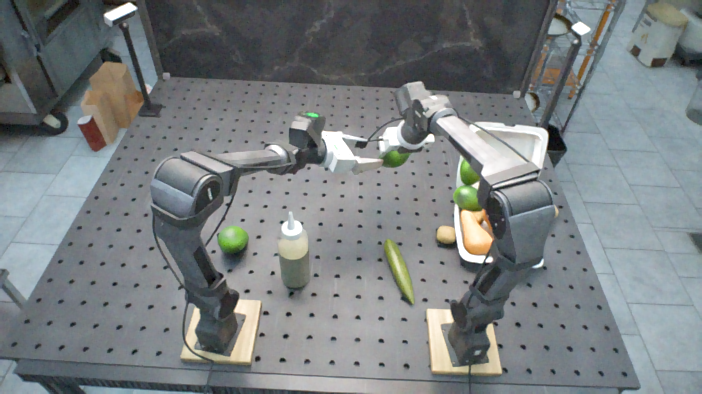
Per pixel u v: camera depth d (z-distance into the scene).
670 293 2.174
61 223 2.320
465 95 1.646
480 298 0.797
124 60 3.441
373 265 1.111
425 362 0.945
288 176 1.315
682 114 3.251
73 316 0.982
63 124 2.787
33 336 0.946
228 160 0.722
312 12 1.469
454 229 1.157
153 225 0.800
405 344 0.984
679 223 2.499
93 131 2.623
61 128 2.789
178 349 0.942
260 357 0.938
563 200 1.293
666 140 3.024
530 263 0.692
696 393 1.835
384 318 1.013
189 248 0.707
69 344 0.938
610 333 1.007
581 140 2.982
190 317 0.994
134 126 1.446
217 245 1.133
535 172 0.692
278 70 1.622
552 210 0.666
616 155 2.890
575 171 2.765
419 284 1.078
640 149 2.944
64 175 2.562
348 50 1.559
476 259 1.092
